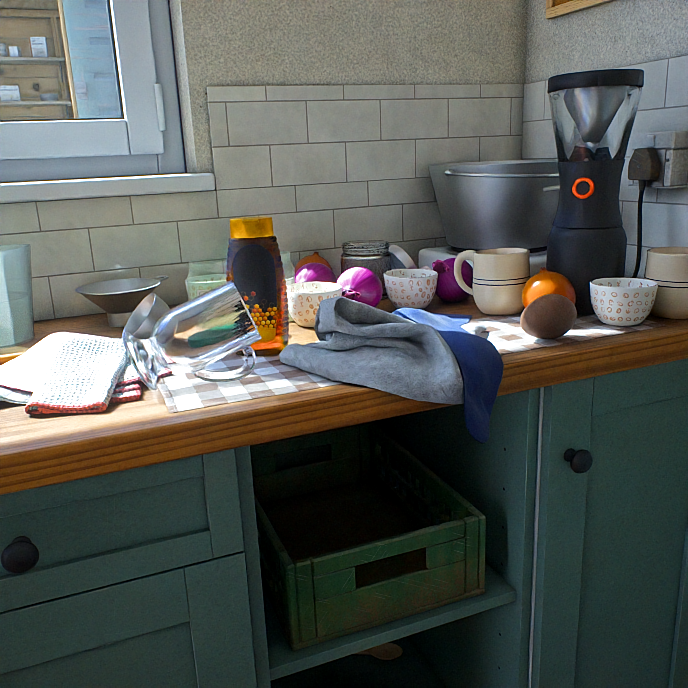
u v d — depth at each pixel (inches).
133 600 29.16
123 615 29.16
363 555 35.52
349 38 48.94
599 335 35.72
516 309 40.43
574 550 38.73
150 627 29.78
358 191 51.71
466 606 38.35
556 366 32.96
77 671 29.31
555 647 40.13
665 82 42.36
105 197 45.09
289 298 39.75
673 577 43.23
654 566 42.26
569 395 35.73
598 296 36.96
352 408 29.22
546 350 33.64
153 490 28.62
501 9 52.86
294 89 48.03
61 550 27.75
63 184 43.50
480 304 40.99
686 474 41.29
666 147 41.22
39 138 45.86
